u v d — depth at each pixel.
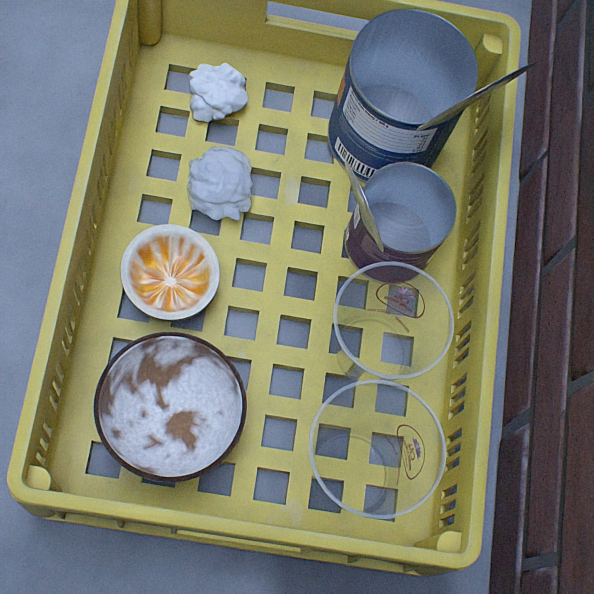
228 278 0.836
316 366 0.822
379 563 0.768
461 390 0.776
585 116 0.748
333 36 0.866
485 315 0.739
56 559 0.764
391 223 0.864
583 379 0.672
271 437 0.812
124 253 0.798
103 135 0.766
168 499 0.776
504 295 0.874
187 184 0.858
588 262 0.693
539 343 0.769
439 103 0.879
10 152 0.861
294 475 0.793
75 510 0.665
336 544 0.674
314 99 0.911
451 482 0.755
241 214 0.855
